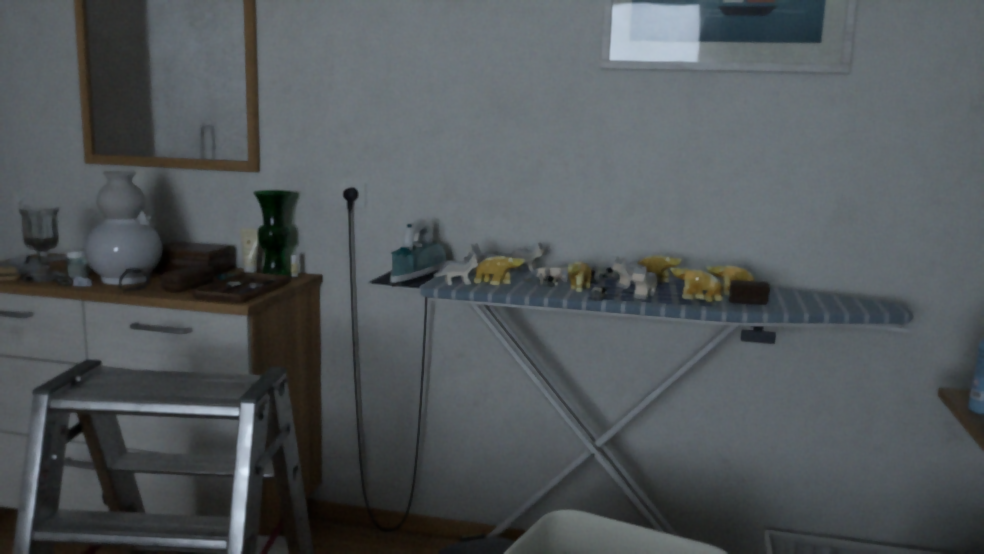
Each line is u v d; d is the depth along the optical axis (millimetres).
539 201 2385
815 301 2040
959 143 2107
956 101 2091
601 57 2250
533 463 2541
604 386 2443
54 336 2336
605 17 2228
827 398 2301
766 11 2146
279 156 2546
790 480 2367
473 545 2123
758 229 2260
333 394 2657
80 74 2628
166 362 2266
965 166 2114
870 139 2153
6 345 2381
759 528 2415
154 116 2606
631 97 2272
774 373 2322
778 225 2246
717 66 2186
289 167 2545
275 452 1702
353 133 2477
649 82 2254
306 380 2551
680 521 2466
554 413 2495
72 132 2699
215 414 1582
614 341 2411
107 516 1618
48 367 2361
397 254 2187
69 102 2681
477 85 2364
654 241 2331
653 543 1691
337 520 2729
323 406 2673
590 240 2372
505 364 2502
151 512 2372
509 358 2495
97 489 2402
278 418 1729
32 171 2762
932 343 2211
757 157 2226
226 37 2501
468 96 2376
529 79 2327
